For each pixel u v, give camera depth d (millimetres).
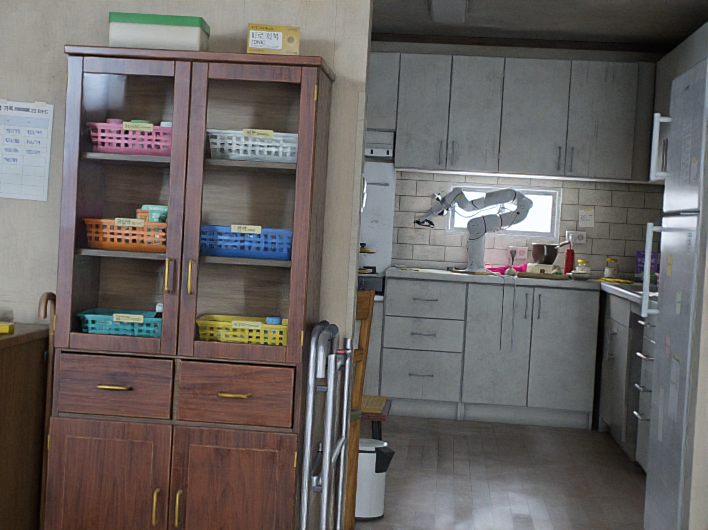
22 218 3715
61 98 3695
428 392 6944
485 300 6903
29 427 3529
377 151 7192
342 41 3617
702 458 3635
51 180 3704
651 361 5228
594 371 6860
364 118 3634
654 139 4344
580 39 7298
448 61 7140
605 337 6431
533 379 6891
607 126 7070
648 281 4359
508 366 6901
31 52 3699
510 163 7123
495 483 5276
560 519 4677
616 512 4854
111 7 3675
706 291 3621
